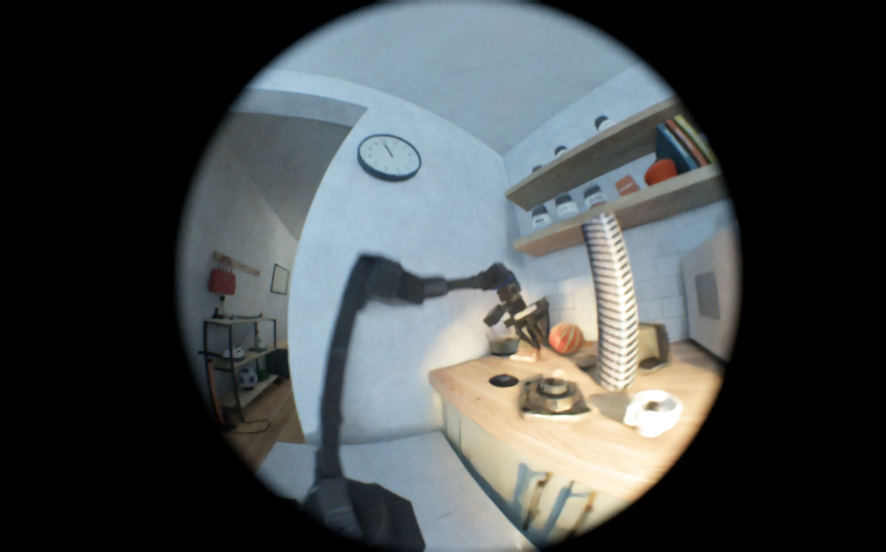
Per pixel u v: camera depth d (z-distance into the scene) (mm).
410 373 396
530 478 133
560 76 366
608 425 102
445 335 488
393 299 156
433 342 460
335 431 84
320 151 752
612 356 186
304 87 233
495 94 559
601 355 211
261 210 923
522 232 883
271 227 1195
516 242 662
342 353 115
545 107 584
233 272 637
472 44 285
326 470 58
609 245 215
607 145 324
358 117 472
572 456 83
